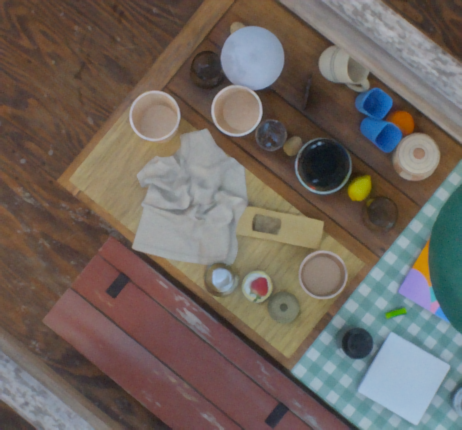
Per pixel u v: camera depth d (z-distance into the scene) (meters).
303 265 2.876
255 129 2.960
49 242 3.712
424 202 2.932
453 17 3.722
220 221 2.916
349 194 2.905
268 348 2.917
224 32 2.982
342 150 2.799
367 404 2.897
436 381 2.869
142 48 3.750
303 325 2.917
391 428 2.890
